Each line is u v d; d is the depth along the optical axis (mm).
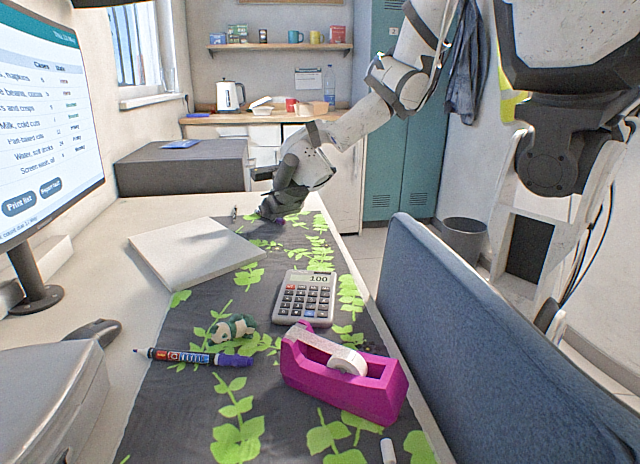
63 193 605
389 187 2584
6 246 460
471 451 330
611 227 1267
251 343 505
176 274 662
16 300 575
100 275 686
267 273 689
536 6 448
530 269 656
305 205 1076
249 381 441
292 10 2442
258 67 2566
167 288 644
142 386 428
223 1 2351
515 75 519
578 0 423
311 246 802
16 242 477
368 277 2053
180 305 593
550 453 249
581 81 461
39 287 581
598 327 1345
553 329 621
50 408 307
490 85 1956
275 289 635
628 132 583
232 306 589
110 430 367
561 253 554
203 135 2152
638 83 444
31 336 510
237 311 576
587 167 518
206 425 379
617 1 407
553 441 245
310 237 849
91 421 361
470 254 2022
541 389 256
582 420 230
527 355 281
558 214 1531
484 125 2056
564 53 445
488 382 312
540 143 545
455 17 2166
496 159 1971
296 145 708
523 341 287
